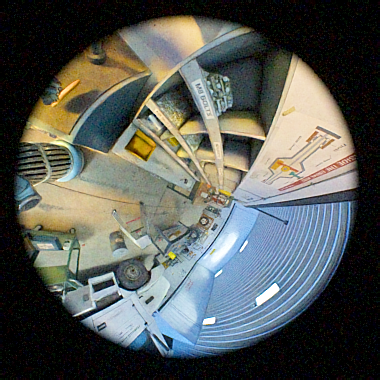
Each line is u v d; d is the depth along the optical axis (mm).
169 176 727
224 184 753
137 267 1078
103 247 568
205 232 5854
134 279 632
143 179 1214
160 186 1622
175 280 2624
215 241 5575
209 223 6373
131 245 1257
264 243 1838
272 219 2157
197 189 1383
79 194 294
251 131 121
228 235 5192
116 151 269
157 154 524
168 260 4510
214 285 2247
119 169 785
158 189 1603
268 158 307
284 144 129
